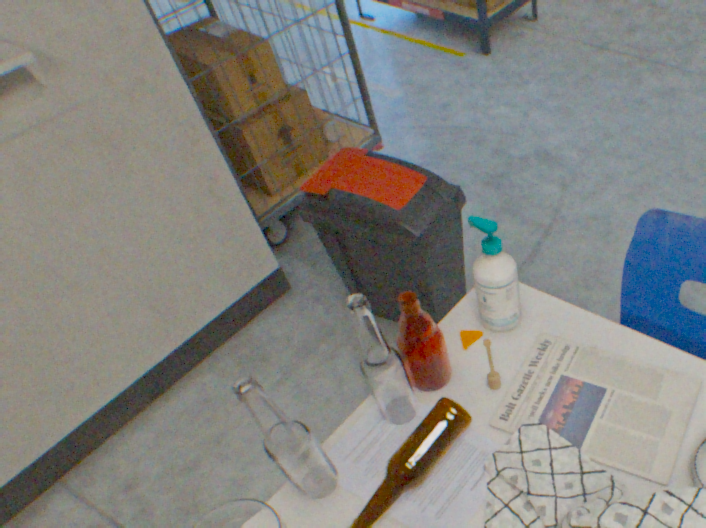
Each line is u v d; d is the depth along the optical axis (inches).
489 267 36.88
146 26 56.53
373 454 35.40
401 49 125.62
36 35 50.00
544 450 35.23
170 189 64.78
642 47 125.65
